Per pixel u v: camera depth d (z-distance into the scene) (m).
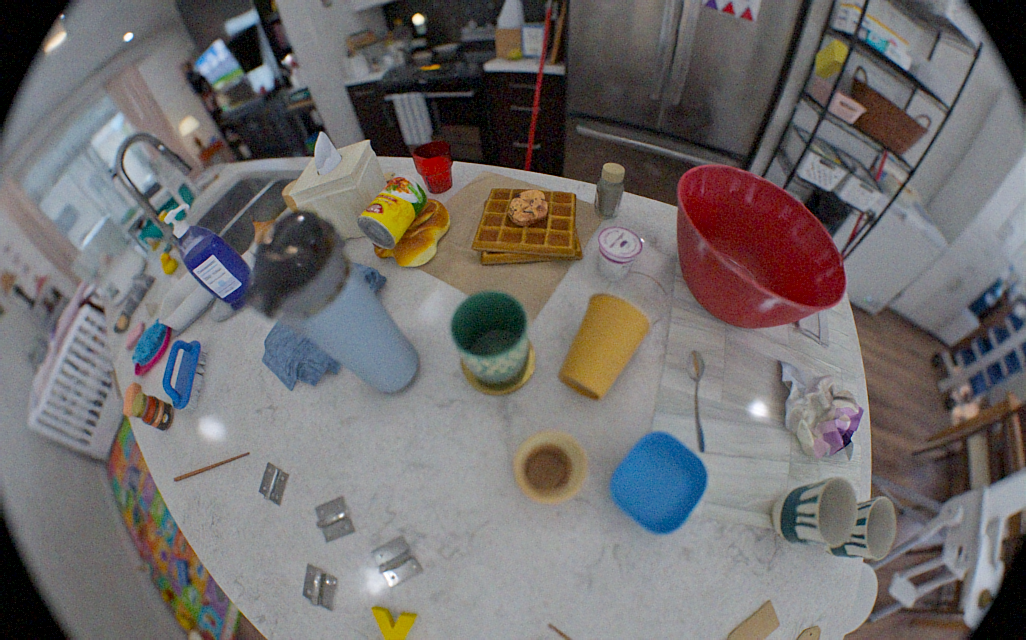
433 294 0.471
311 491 0.316
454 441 0.353
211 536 0.259
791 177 0.837
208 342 0.451
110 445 1.029
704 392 0.362
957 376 0.772
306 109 1.789
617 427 0.351
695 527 0.277
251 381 0.403
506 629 0.233
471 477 0.330
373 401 0.383
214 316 0.479
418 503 0.314
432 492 0.321
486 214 0.516
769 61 0.683
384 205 0.415
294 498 0.309
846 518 0.176
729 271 0.289
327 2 1.087
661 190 1.444
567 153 1.497
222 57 1.430
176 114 2.111
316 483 0.323
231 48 1.509
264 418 0.369
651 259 0.487
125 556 0.564
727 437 0.327
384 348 0.305
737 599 0.217
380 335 0.293
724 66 0.801
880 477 0.767
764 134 0.976
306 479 0.325
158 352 0.424
